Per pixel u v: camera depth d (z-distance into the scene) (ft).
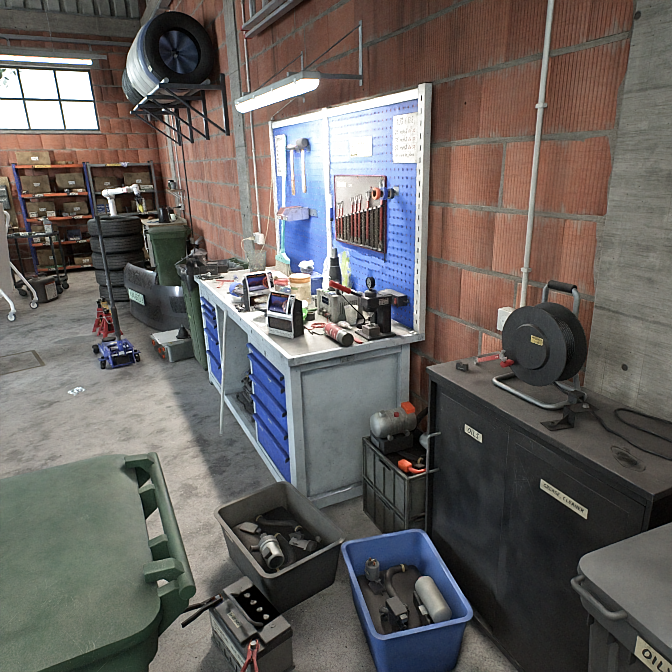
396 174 8.323
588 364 5.686
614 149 5.094
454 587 6.117
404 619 5.844
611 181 5.109
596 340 5.545
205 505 9.078
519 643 5.747
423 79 7.572
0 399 13.576
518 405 5.383
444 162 7.444
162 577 2.976
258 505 8.119
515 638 5.796
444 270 7.834
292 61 11.063
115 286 22.810
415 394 9.176
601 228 5.352
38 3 27.324
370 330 8.197
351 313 8.881
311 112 11.207
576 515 4.706
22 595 2.813
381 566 7.033
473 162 6.908
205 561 7.804
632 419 5.038
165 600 2.923
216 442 11.119
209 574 7.556
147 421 12.138
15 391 14.035
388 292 8.805
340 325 8.805
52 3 27.562
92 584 2.876
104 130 29.780
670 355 4.855
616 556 3.538
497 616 6.036
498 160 6.499
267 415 9.102
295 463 8.227
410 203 8.098
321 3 9.989
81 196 30.177
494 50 6.279
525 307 5.456
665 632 3.033
